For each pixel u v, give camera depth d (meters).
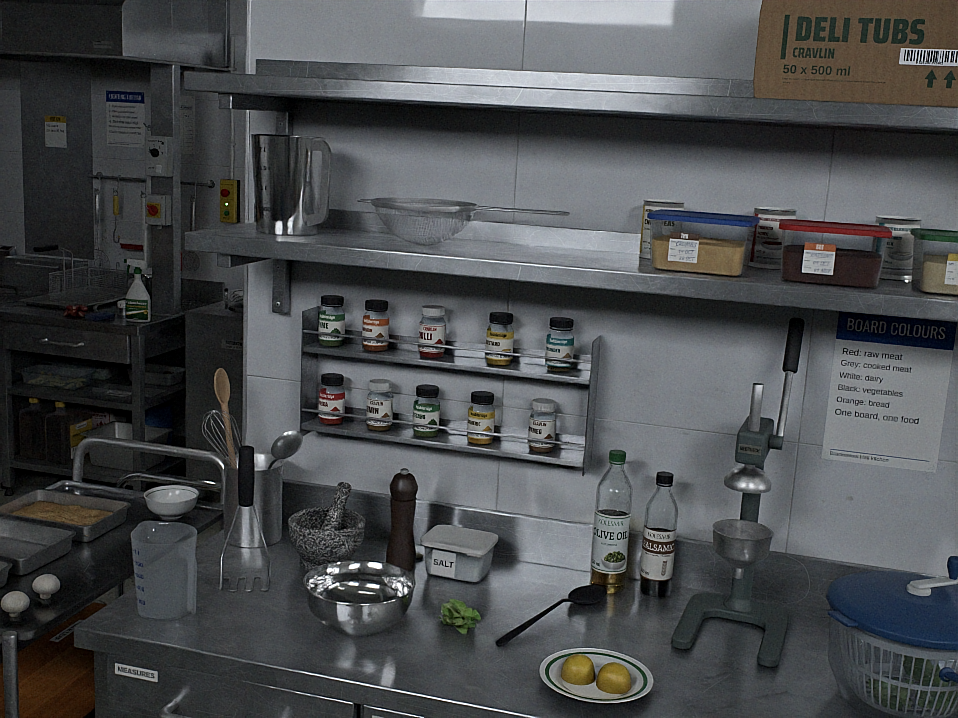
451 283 2.385
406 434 2.416
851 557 2.258
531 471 2.413
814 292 1.890
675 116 2.034
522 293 2.346
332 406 2.439
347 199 2.415
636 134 2.222
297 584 2.254
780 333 2.216
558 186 2.284
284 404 2.548
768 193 2.173
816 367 2.209
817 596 2.270
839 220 2.147
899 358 2.161
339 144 2.397
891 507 2.218
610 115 2.229
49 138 5.663
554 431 2.330
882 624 1.784
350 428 2.439
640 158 2.228
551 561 2.416
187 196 5.517
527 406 2.389
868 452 2.210
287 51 2.390
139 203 5.597
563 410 2.369
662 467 2.332
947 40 1.778
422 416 2.382
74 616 2.781
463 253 2.102
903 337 2.152
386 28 2.322
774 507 2.283
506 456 2.333
